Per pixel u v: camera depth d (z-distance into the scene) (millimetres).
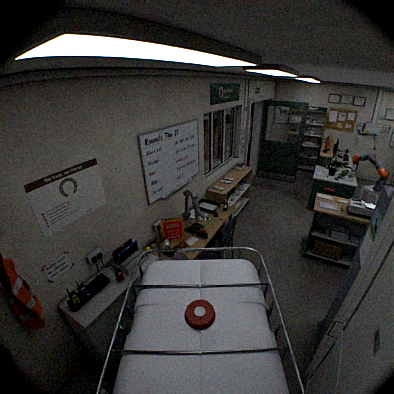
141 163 2233
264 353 1170
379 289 992
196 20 487
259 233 4037
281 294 2868
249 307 1449
